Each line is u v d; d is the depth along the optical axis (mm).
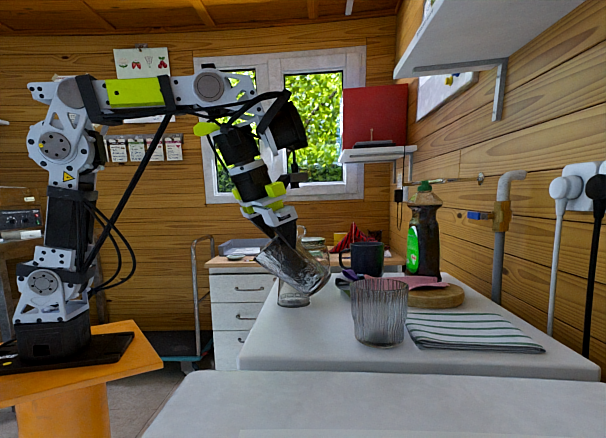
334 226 2469
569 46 718
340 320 722
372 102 1910
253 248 2431
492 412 425
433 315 712
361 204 2429
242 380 503
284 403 447
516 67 890
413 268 983
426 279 940
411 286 903
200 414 432
